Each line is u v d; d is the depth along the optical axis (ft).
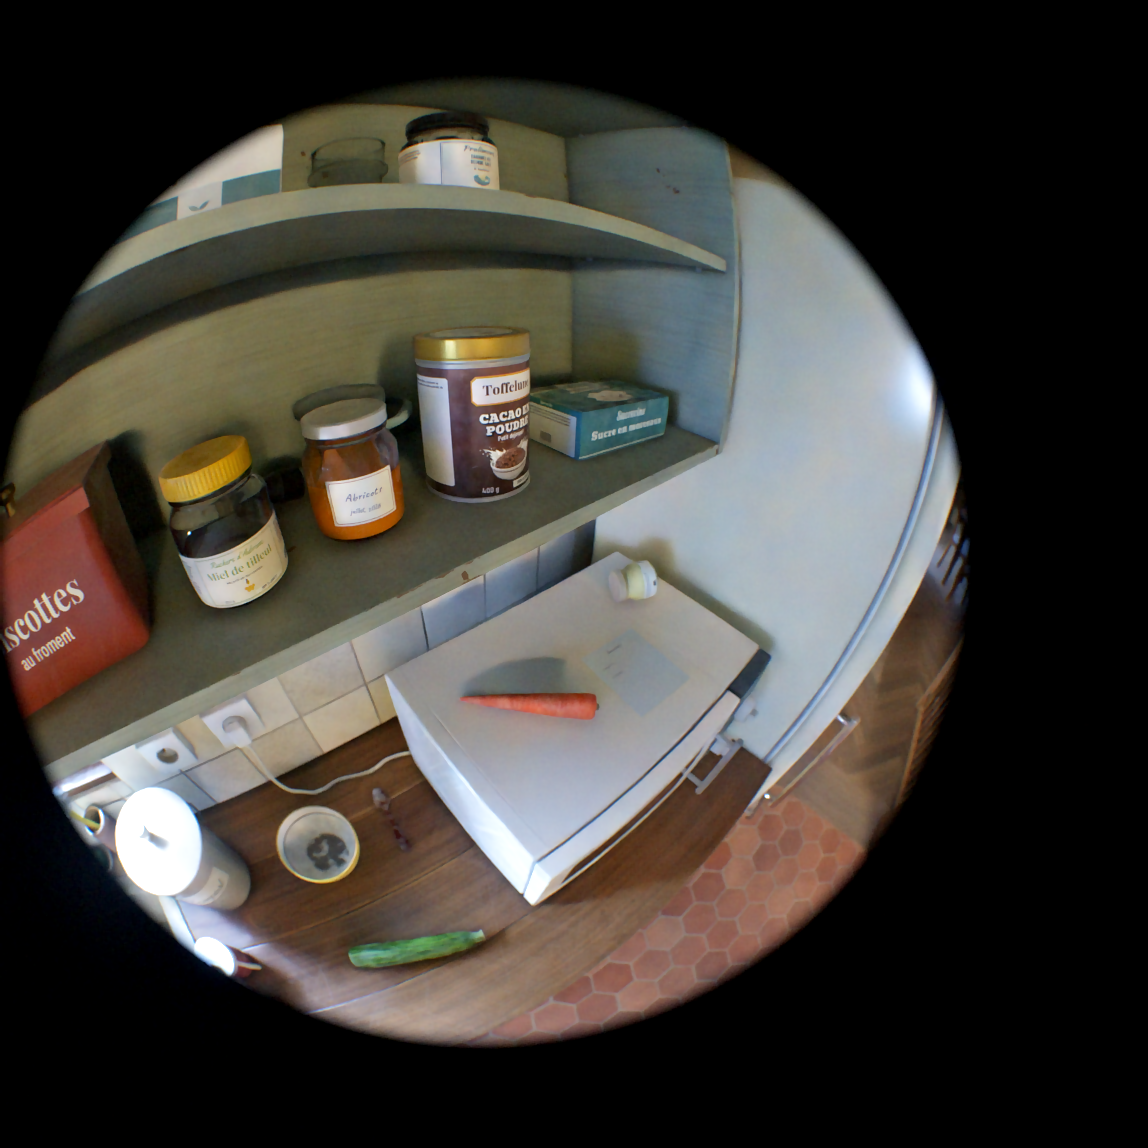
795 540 1.626
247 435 1.326
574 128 1.119
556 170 1.396
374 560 1.022
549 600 2.195
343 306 1.303
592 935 1.435
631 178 1.218
